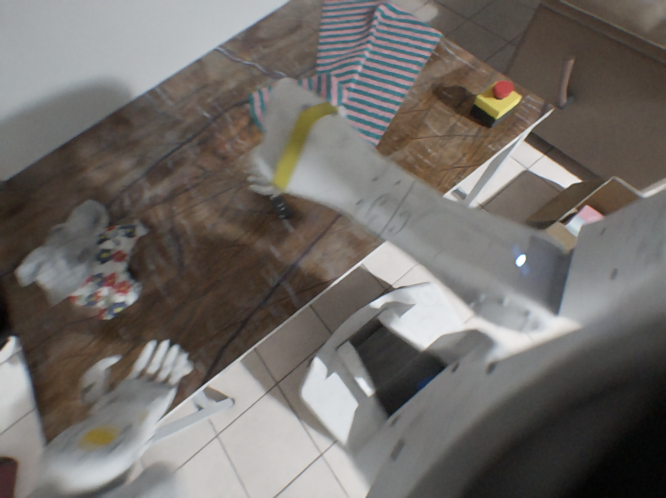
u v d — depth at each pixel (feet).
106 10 2.303
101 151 2.699
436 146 2.247
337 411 2.640
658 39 2.766
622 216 0.677
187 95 2.810
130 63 2.657
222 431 3.828
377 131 2.354
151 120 2.755
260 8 2.996
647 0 2.781
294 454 3.627
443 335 1.428
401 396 1.280
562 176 4.435
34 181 2.677
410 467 0.404
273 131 1.011
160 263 2.205
